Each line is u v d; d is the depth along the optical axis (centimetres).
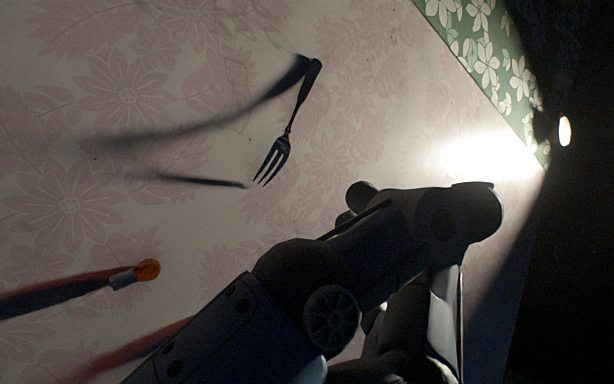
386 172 47.4
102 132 27.3
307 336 7.1
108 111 27.5
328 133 41.1
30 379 25.1
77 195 26.4
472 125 60.4
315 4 39.4
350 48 42.8
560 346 250.8
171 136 30.4
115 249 28.1
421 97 51.5
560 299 199.9
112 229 27.9
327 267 8.1
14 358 24.5
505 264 69.4
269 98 36.2
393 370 8.4
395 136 48.3
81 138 26.5
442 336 9.8
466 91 58.9
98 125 27.2
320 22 39.9
